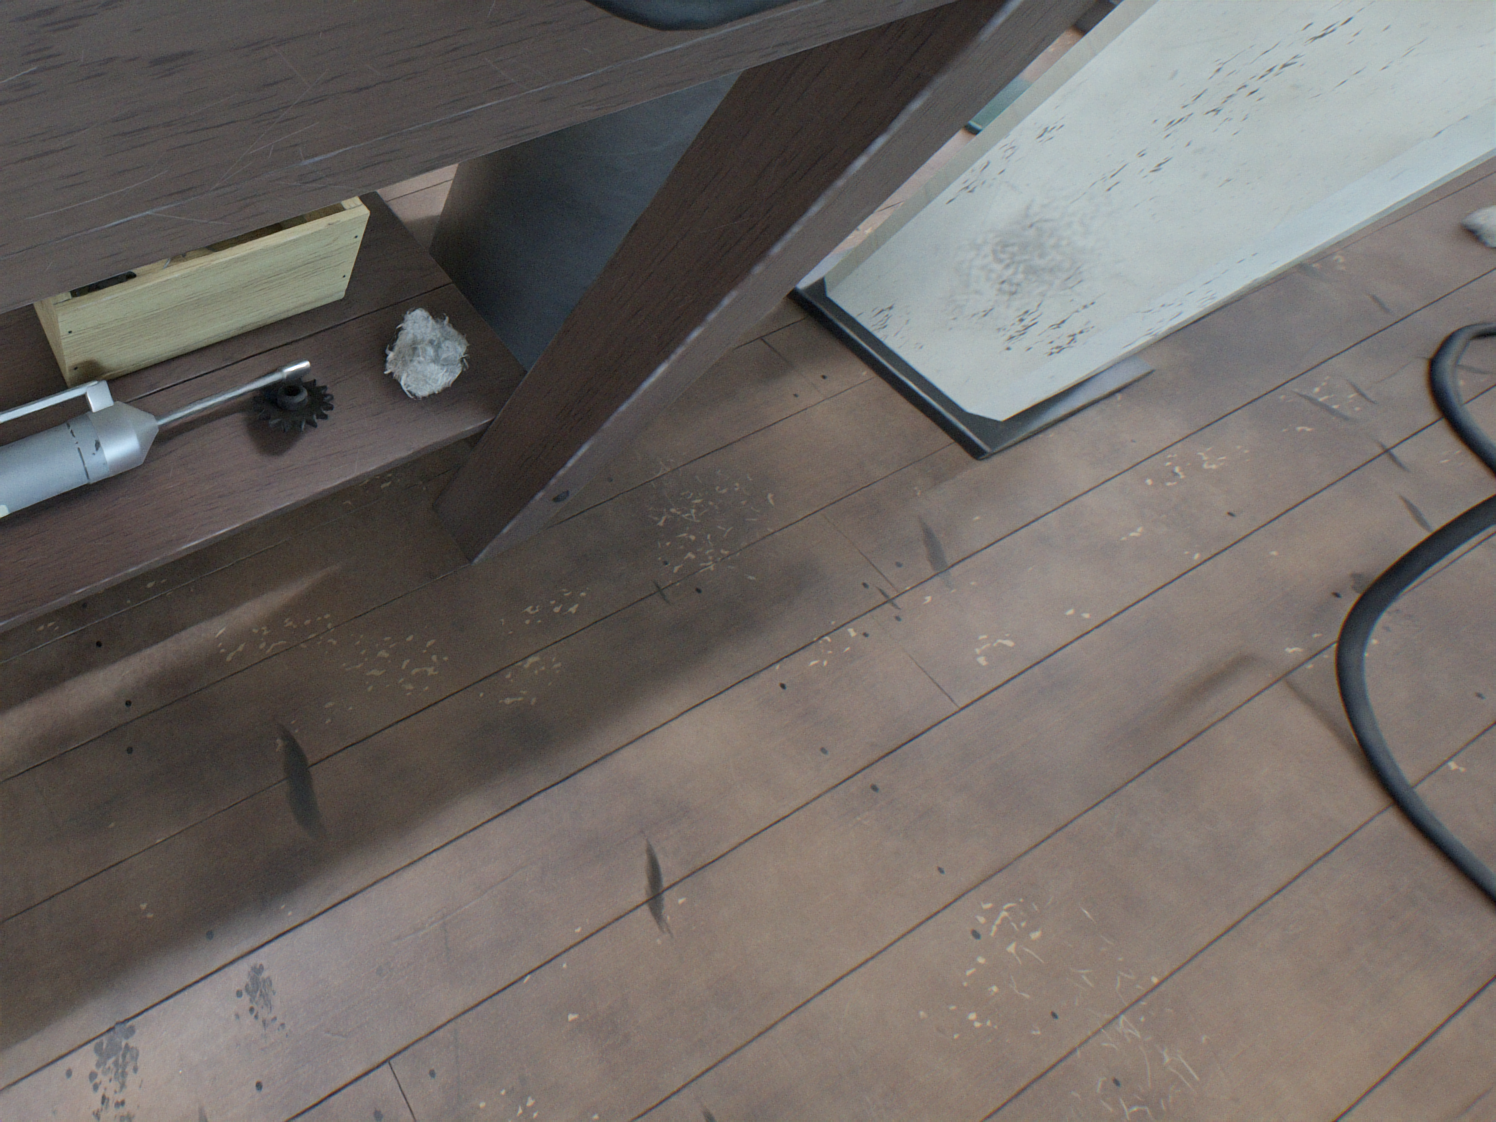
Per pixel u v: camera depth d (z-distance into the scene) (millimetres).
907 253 941
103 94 175
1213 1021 635
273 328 804
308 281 771
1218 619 817
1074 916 675
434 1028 636
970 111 385
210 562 863
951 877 692
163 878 697
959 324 916
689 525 882
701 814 721
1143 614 821
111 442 668
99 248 221
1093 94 754
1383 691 776
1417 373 989
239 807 728
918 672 790
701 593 838
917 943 665
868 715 767
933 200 900
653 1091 614
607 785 735
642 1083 617
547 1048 629
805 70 391
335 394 757
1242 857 698
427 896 687
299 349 788
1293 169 661
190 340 770
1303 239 678
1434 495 894
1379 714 764
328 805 728
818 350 1018
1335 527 873
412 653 805
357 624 822
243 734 763
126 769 747
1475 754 743
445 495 856
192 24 170
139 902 687
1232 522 878
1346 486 901
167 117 188
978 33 326
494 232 891
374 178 248
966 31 329
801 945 665
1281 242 686
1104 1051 625
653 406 606
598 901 684
